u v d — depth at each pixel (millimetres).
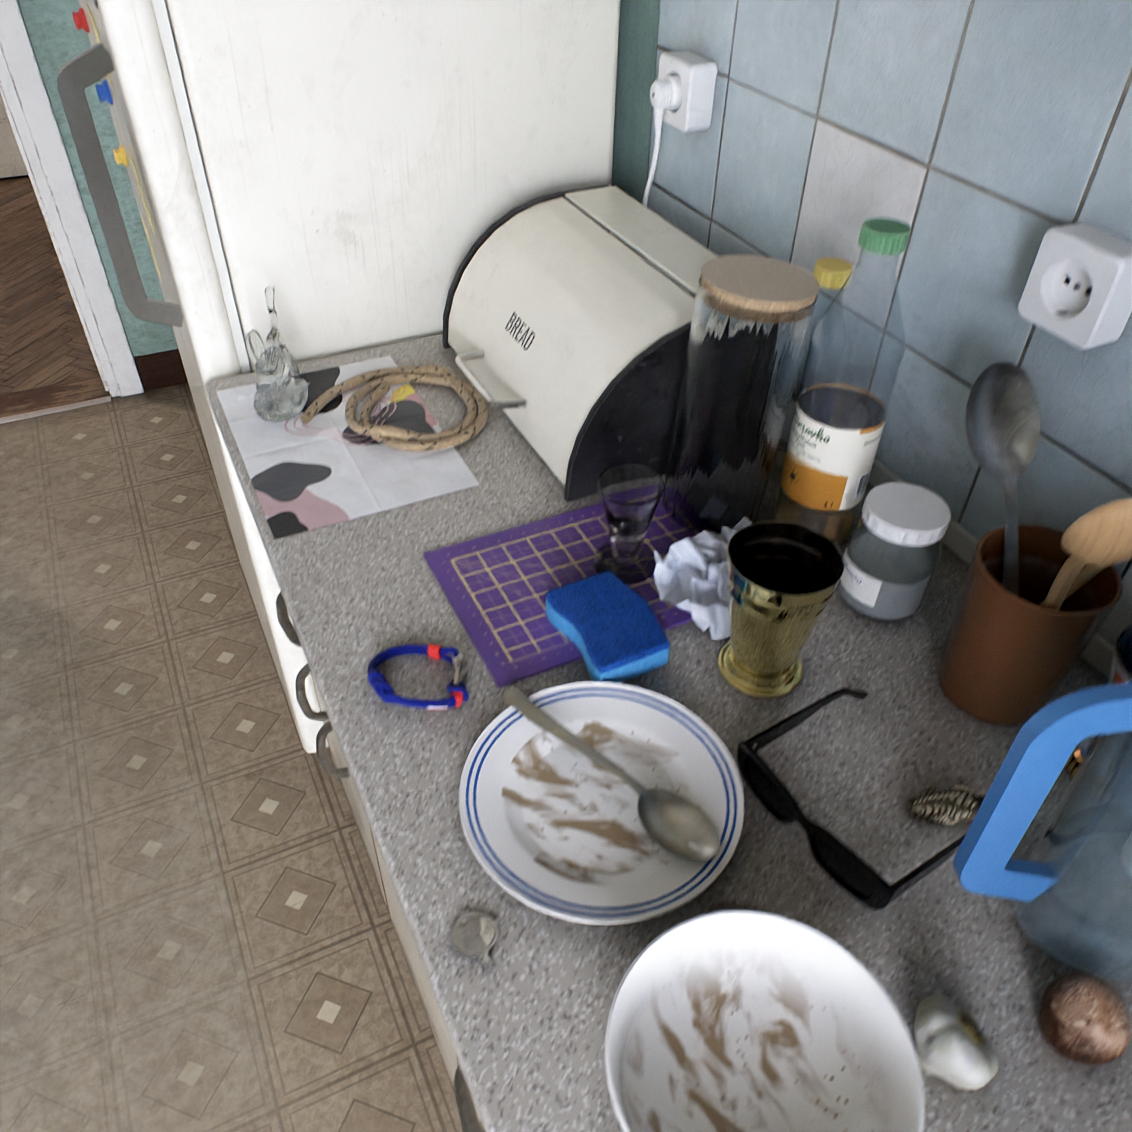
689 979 545
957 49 728
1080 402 717
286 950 1456
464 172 1101
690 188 1108
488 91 1056
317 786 1685
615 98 1132
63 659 1907
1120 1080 531
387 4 958
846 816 660
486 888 614
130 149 1112
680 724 699
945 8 727
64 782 1683
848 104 846
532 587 830
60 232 2354
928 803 653
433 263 1154
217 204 1007
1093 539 513
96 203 992
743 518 877
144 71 901
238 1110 1285
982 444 700
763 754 700
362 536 885
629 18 1142
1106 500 720
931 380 848
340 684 745
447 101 1043
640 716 707
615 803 659
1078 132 658
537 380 960
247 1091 1303
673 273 939
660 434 927
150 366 2660
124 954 1446
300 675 1068
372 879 1549
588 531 890
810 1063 525
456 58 1019
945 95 750
